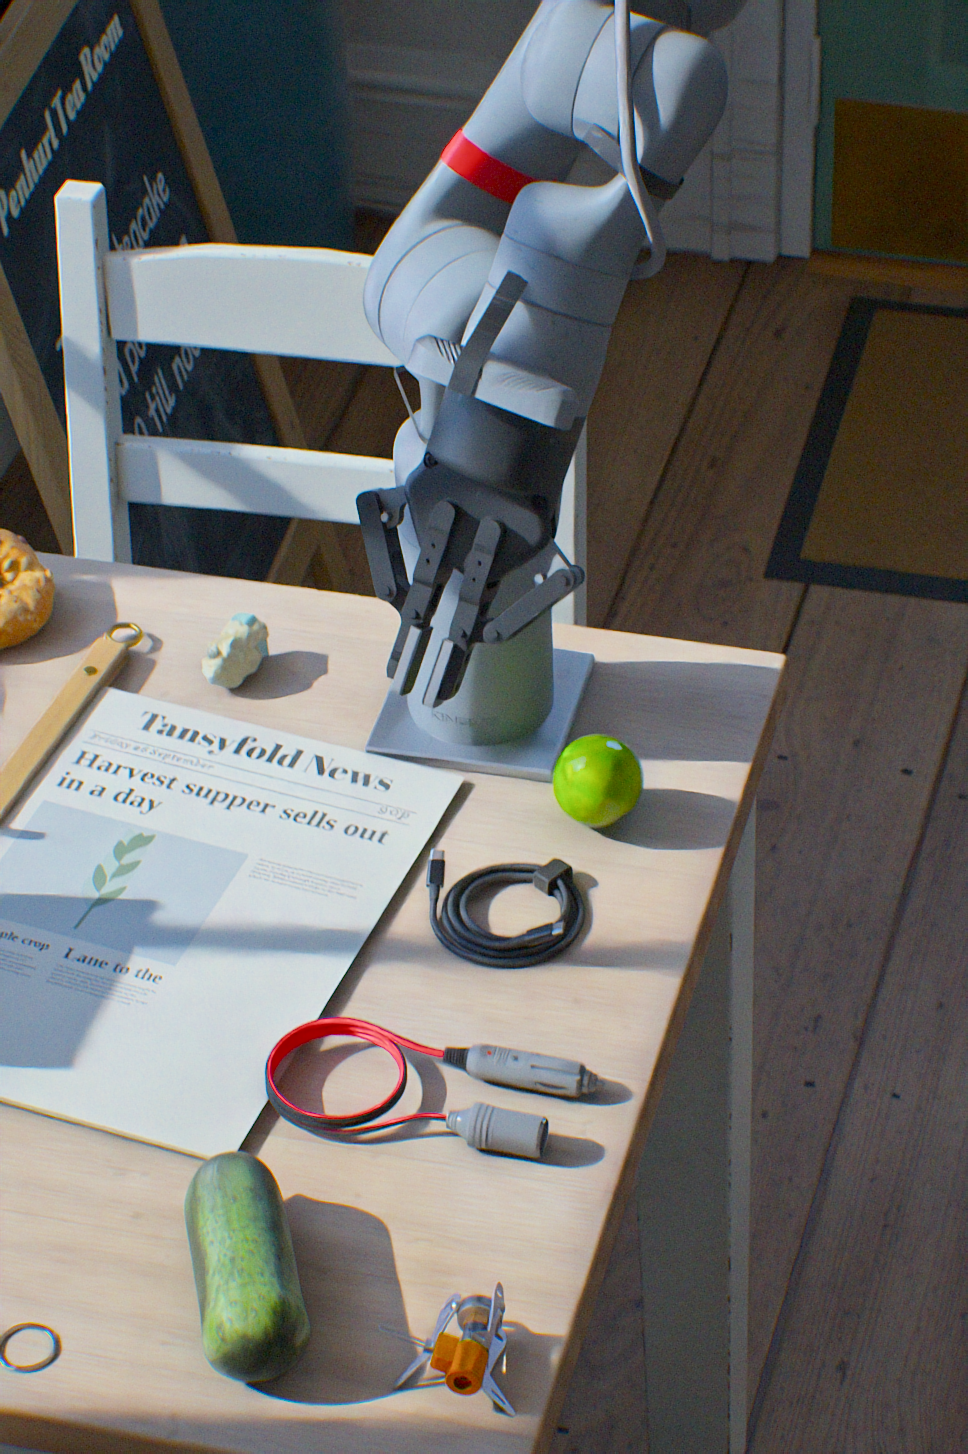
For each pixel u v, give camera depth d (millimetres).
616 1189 2121
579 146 2237
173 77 3317
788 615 3721
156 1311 2062
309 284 2639
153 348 3259
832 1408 2967
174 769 2393
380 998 2241
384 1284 2071
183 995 2238
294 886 2309
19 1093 2181
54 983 2248
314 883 2310
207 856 2331
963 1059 3251
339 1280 2074
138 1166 2144
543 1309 2054
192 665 2483
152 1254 2093
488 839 2344
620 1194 2124
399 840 2339
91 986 2246
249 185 4005
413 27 4154
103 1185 2134
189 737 2416
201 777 2387
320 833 2345
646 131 1976
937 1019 3289
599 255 1999
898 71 4027
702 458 3922
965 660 3661
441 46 4159
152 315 2677
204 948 2268
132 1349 2042
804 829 3482
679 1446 2858
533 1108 2168
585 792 2310
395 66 4178
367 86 4191
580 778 2310
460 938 2271
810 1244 3099
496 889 2309
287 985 2242
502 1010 2230
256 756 2401
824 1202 3133
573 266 1997
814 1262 3083
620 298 2025
